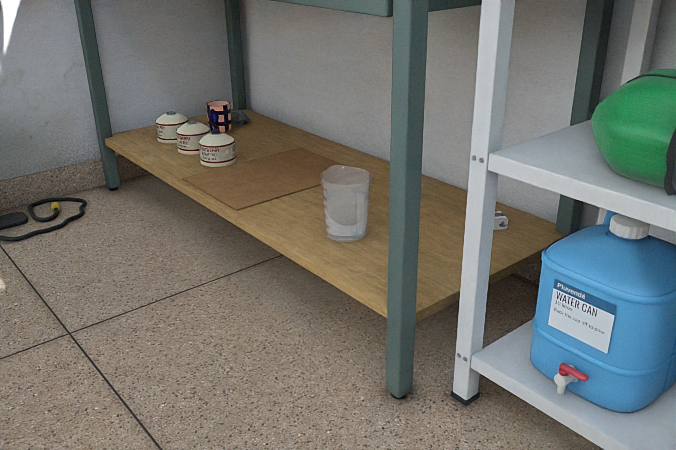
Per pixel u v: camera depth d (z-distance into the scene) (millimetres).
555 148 1094
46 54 2138
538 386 1161
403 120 1068
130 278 1771
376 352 1457
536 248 1475
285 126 2358
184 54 2440
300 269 1804
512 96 1629
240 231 2027
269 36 2376
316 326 1552
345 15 2026
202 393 1339
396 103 1069
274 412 1285
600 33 1338
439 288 1323
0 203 2183
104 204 2233
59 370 1414
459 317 1240
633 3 1336
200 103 2546
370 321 1569
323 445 1203
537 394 1143
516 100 1623
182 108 2504
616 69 1402
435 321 1565
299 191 1799
